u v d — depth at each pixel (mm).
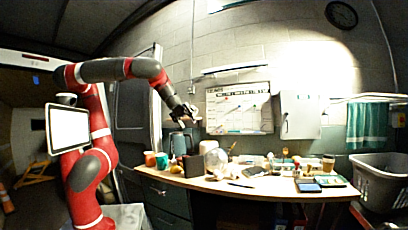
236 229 720
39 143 1763
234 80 960
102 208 489
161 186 668
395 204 227
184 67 1123
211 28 997
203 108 1076
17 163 1142
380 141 473
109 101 1747
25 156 1368
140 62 361
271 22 801
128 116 1133
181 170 685
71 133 301
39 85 847
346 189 342
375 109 480
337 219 346
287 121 743
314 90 687
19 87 640
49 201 930
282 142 862
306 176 522
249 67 837
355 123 547
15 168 1074
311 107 705
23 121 1352
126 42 1522
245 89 921
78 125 346
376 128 482
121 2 1017
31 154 1529
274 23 793
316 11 645
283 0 730
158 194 688
